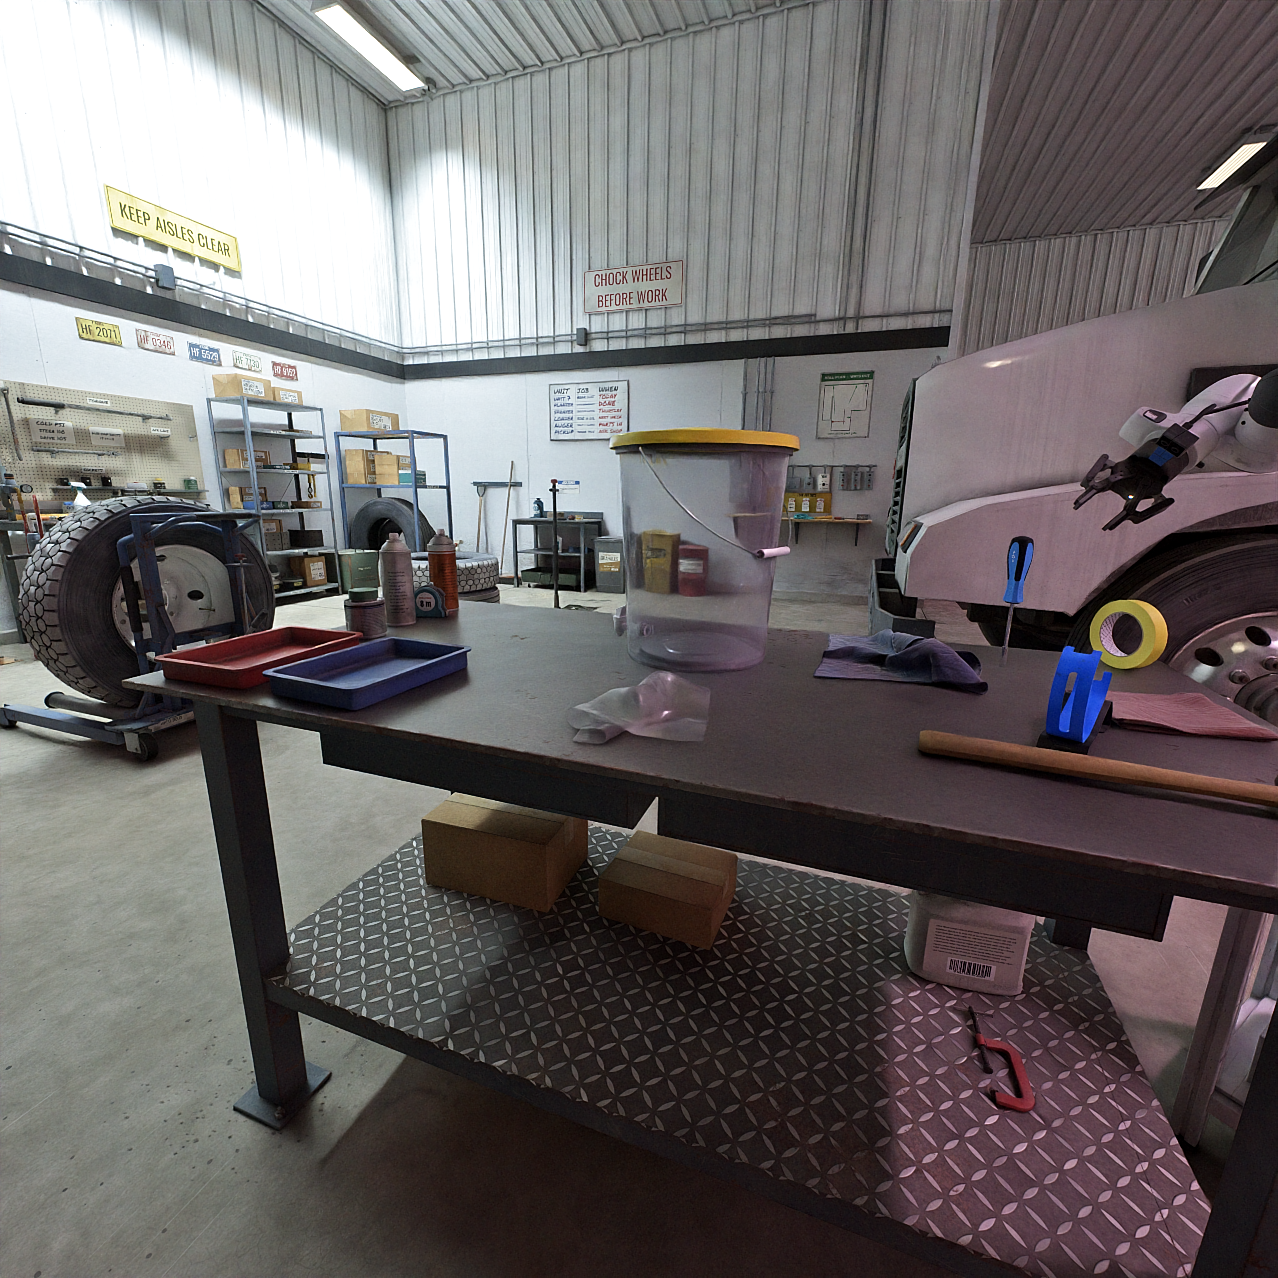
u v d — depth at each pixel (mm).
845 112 5689
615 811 886
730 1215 993
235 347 5836
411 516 6895
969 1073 920
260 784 1044
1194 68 6442
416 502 6750
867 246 5842
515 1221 981
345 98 6720
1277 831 552
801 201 5970
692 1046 959
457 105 6941
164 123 5101
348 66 6588
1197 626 1964
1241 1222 611
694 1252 944
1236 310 2159
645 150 6339
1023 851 533
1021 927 1025
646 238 6530
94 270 4743
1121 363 2310
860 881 1856
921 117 5502
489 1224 977
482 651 1130
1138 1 5580
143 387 5137
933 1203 750
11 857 1918
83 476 4781
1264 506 1790
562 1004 1034
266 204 5992
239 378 5500
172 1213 986
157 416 5178
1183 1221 735
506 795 951
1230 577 1897
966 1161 798
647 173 6388
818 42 5647
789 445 945
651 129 6296
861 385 6123
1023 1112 863
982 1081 908
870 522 6104
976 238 10754
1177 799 608
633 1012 1020
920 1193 761
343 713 810
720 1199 1016
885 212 5751
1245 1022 1195
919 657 987
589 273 6810
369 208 7169
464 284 7382
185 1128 1116
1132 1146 820
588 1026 992
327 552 6726
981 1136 830
